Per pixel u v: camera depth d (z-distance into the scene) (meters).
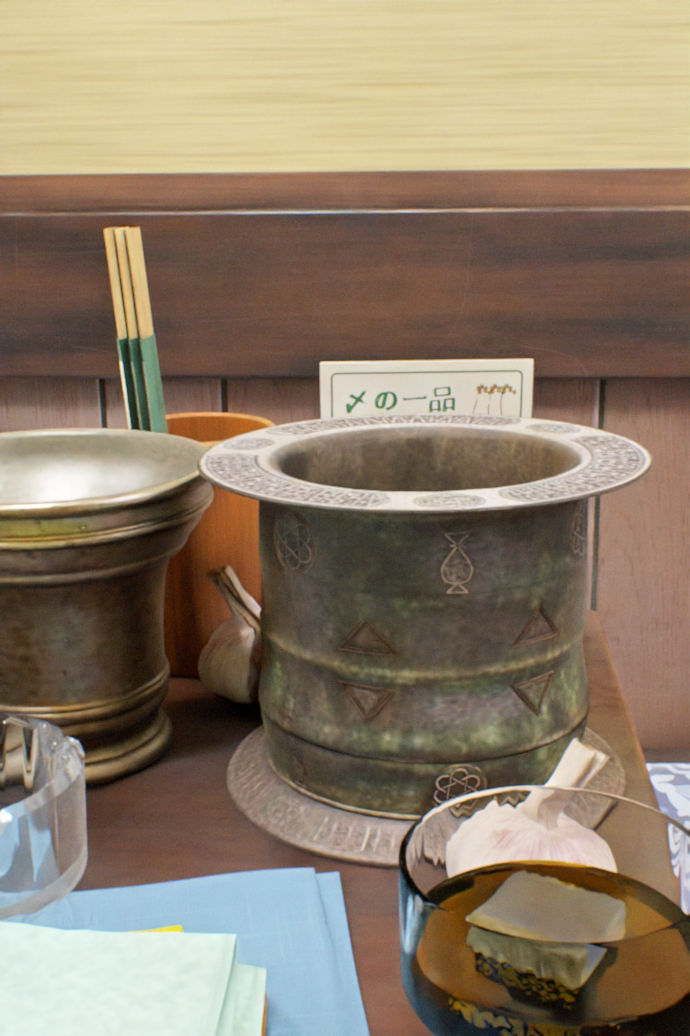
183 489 0.532
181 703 0.645
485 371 0.659
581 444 0.546
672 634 1.186
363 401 0.663
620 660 1.196
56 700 0.549
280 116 1.094
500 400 0.664
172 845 0.513
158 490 0.522
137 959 0.396
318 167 1.102
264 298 1.114
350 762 0.503
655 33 1.054
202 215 1.100
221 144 1.104
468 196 1.092
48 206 1.122
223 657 0.625
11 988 0.385
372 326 1.113
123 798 0.551
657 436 1.140
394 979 0.428
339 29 1.072
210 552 0.657
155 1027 0.367
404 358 1.118
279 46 1.079
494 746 0.497
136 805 0.545
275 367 1.129
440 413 0.618
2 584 0.523
